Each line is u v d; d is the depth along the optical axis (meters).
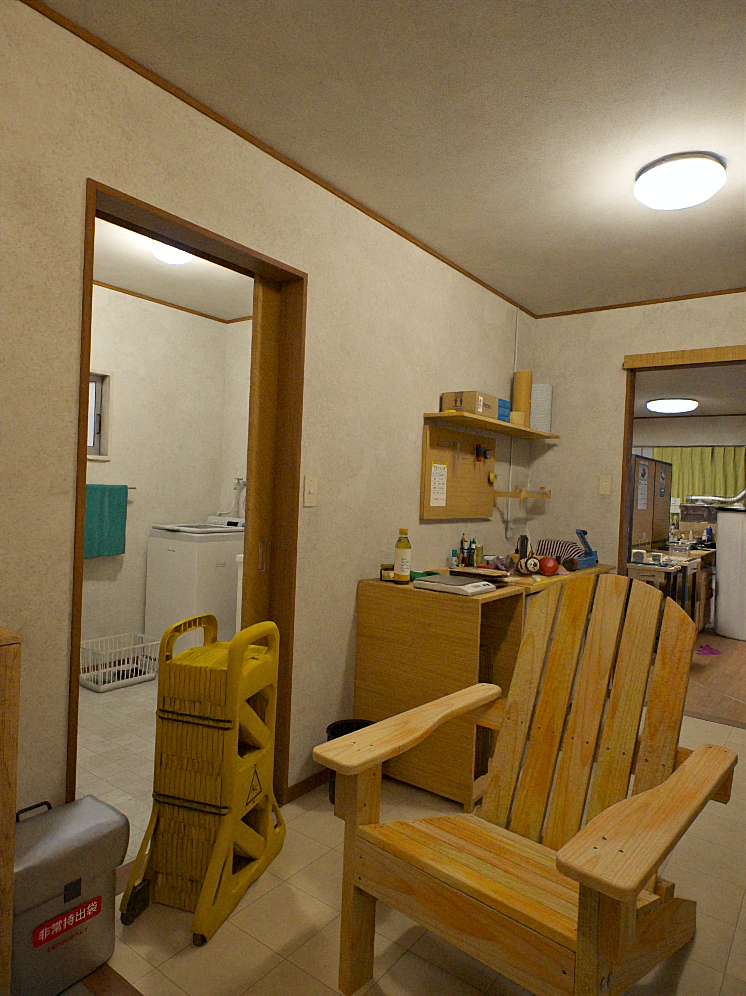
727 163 2.193
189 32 1.660
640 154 2.158
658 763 1.665
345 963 1.520
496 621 2.790
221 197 2.057
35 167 1.588
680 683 1.715
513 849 1.626
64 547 1.688
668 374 5.923
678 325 3.645
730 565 5.672
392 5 1.538
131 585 4.080
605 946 1.113
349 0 1.528
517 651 2.730
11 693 1.259
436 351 3.173
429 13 1.559
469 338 3.443
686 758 1.652
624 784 1.691
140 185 1.823
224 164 2.062
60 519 1.676
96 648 3.904
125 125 1.778
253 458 2.383
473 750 2.398
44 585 1.650
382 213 2.705
